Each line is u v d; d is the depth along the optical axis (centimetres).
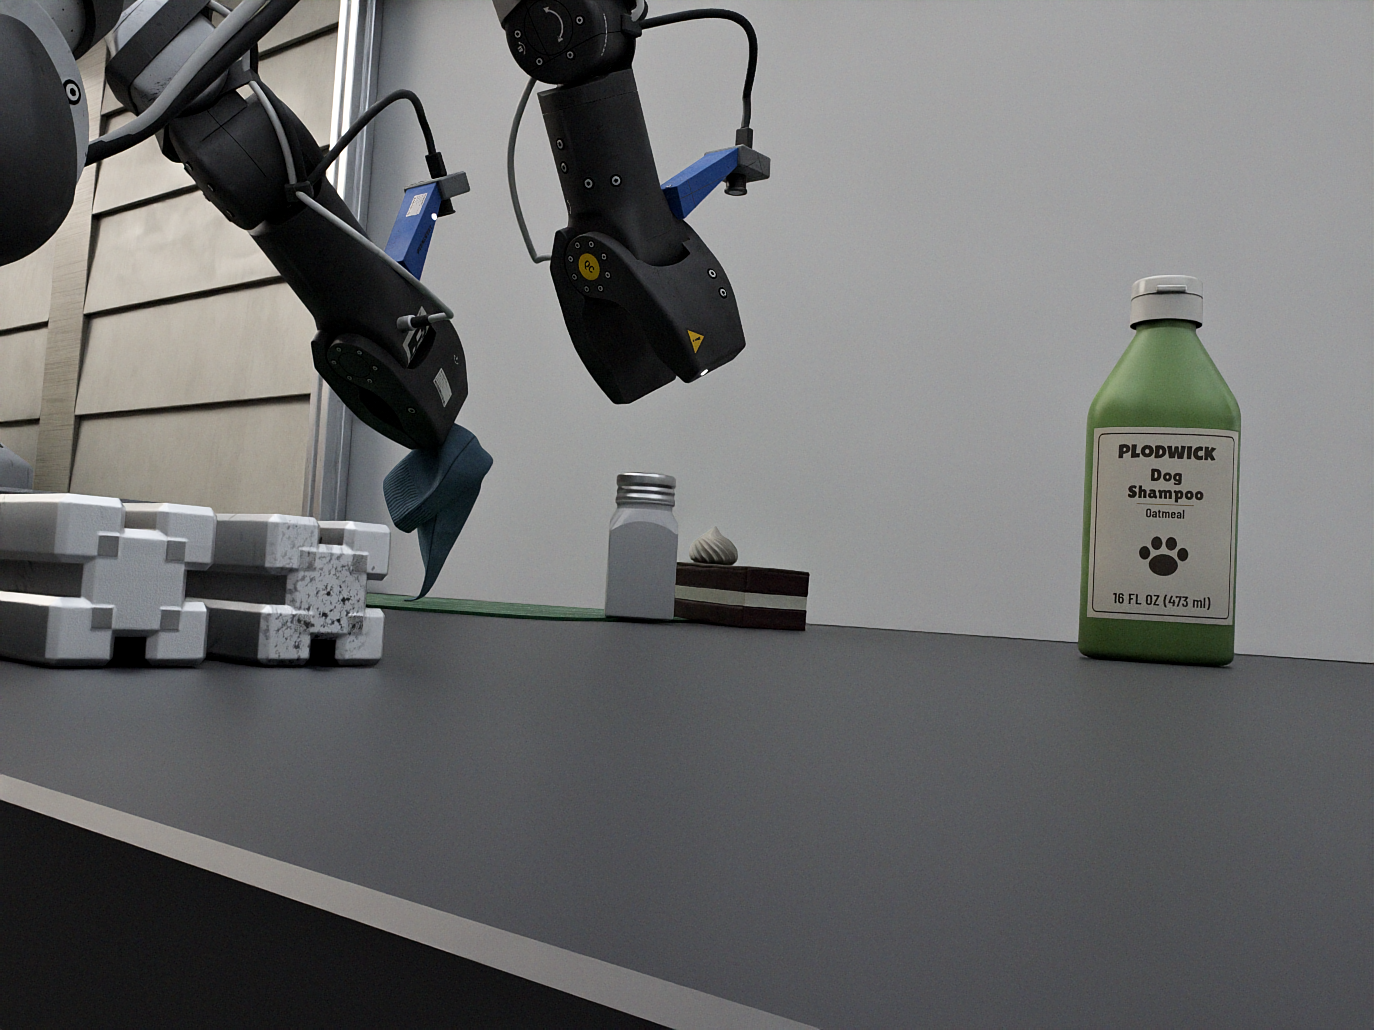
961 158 111.6
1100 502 62.5
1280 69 95.1
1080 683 37.8
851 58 119.9
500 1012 6.7
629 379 89.1
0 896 10.5
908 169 114.9
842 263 118.6
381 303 89.7
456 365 97.9
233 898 8.4
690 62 132.8
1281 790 15.1
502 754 14.3
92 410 264.9
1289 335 93.1
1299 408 92.3
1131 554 61.5
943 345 111.2
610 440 135.5
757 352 124.0
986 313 108.8
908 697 27.4
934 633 108.3
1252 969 7.1
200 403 238.7
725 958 6.7
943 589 109.2
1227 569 60.9
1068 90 105.7
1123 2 103.4
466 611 77.2
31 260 291.3
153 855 9.1
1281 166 94.5
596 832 10.0
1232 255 96.2
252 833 9.2
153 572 23.3
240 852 8.6
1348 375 90.4
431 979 7.1
